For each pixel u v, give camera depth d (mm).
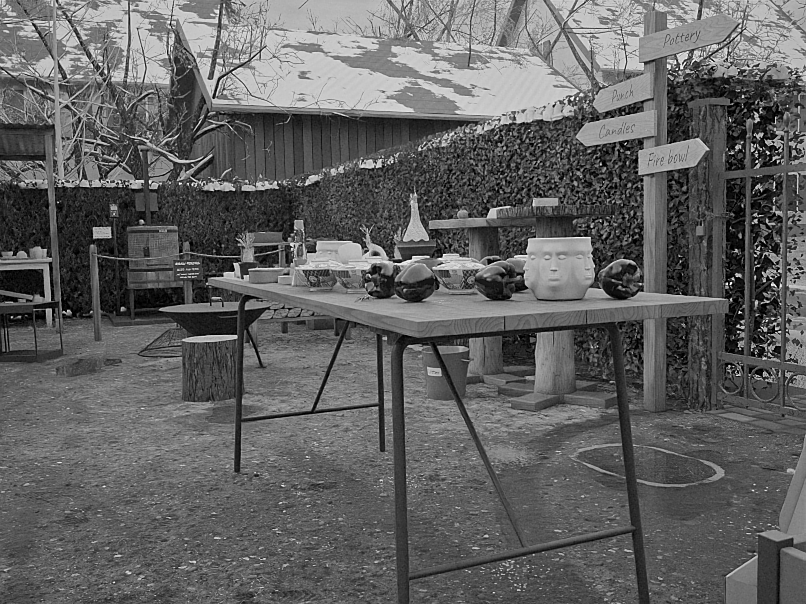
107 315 9960
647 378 3945
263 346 6739
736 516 2477
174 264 7167
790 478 2838
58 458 3352
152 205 9648
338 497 2755
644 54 3801
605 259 4692
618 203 4509
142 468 3171
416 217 2593
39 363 6085
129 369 5684
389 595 1990
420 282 1693
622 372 1813
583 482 2852
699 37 3534
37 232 9381
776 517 2459
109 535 2449
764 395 4251
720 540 2289
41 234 9423
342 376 5173
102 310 10056
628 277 1641
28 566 2228
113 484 2969
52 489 2927
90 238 9654
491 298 1714
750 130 3582
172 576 2137
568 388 4186
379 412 3252
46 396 4742
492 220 4499
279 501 2728
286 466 3148
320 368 5516
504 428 3676
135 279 8974
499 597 1964
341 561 2208
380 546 2308
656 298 1659
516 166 5549
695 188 3873
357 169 8325
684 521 2445
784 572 899
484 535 2372
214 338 4601
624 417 1812
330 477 2988
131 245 9001
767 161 4172
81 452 3439
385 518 2537
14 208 9268
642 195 4601
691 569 2098
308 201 10044
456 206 6422
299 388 4793
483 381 4806
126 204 9988
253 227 10456
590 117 4641
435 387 4338
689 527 2395
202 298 10394
